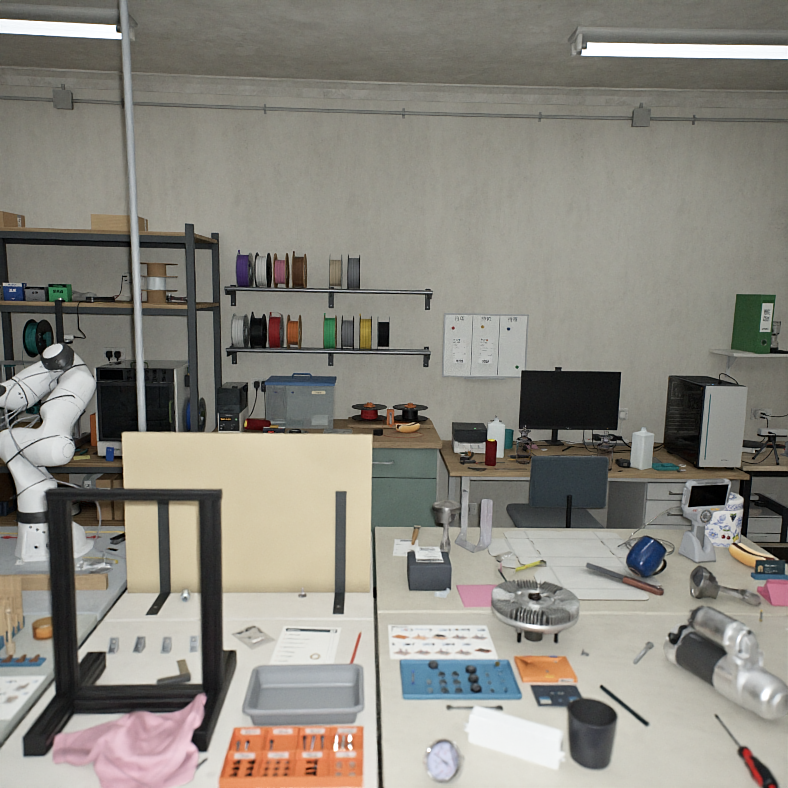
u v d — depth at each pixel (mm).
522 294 3998
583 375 3762
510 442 3909
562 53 3247
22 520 2156
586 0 2660
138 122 3782
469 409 4089
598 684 1529
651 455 3535
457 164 3875
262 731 1356
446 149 3861
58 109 3759
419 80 3696
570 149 3886
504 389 4079
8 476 3670
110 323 3938
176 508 1940
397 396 4062
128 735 1274
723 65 3405
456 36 3048
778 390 4140
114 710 1424
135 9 2841
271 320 3781
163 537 1948
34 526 2158
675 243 3986
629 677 1560
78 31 2941
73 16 2870
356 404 3960
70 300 3425
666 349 4078
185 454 1918
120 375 3467
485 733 1308
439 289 3976
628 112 3868
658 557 2060
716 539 2365
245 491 1940
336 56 3340
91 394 2324
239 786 1222
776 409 4157
